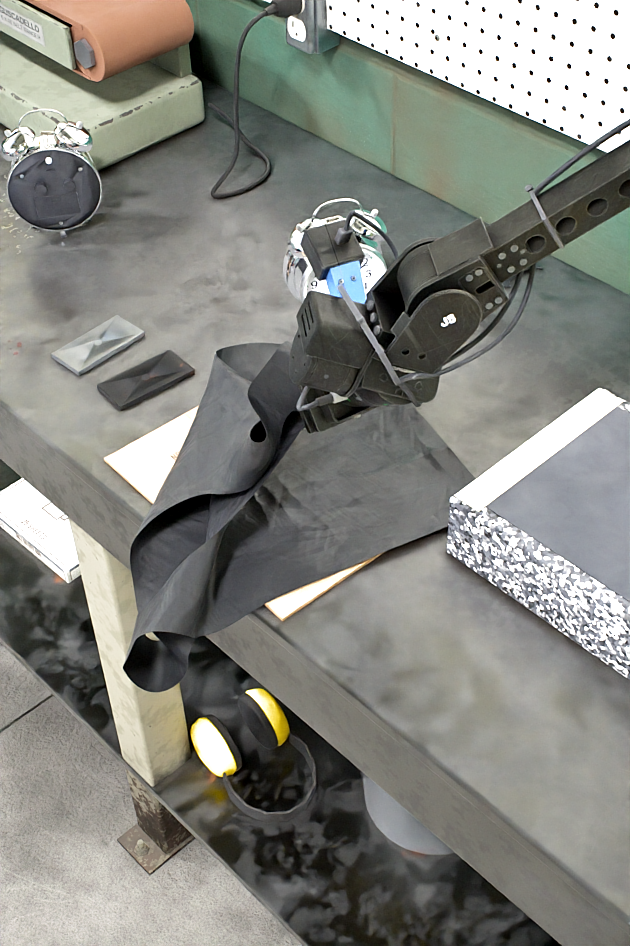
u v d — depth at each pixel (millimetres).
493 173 1647
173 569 1281
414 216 1706
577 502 1213
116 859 2044
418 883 1784
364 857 1814
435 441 1388
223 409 1310
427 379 1093
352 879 1791
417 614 1221
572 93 1457
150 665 1292
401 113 1718
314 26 1692
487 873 1139
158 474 1361
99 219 1721
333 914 1755
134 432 1416
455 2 1518
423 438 1392
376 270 1496
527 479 1237
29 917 1979
